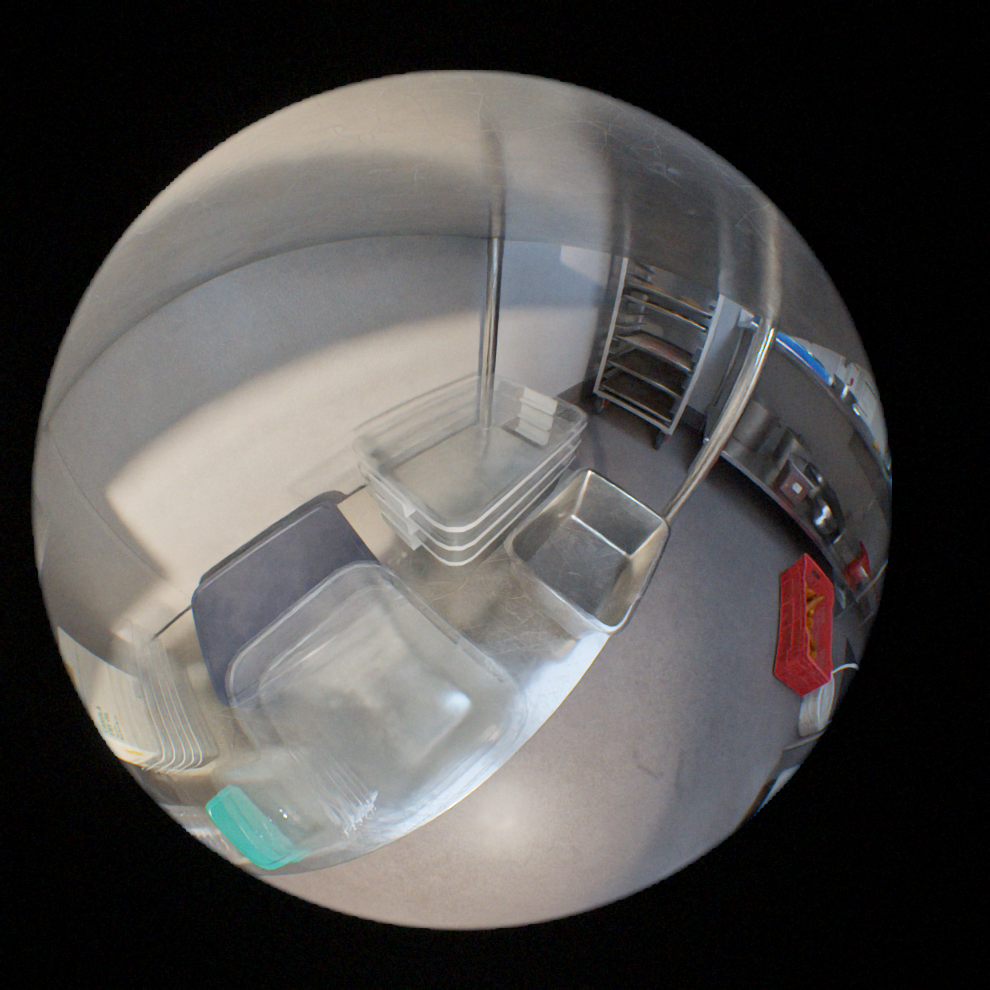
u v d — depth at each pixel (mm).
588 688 615
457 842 317
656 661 638
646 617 742
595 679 631
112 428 202
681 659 625
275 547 545
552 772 459
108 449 207
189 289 196
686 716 490
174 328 231
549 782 439
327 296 423
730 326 974
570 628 479
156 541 369
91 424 151
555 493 559
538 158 57
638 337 1284
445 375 797
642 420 1557
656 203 66
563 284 891
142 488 306
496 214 213
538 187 102
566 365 1307
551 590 419
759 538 915
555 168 66
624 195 75
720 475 1234
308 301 403
